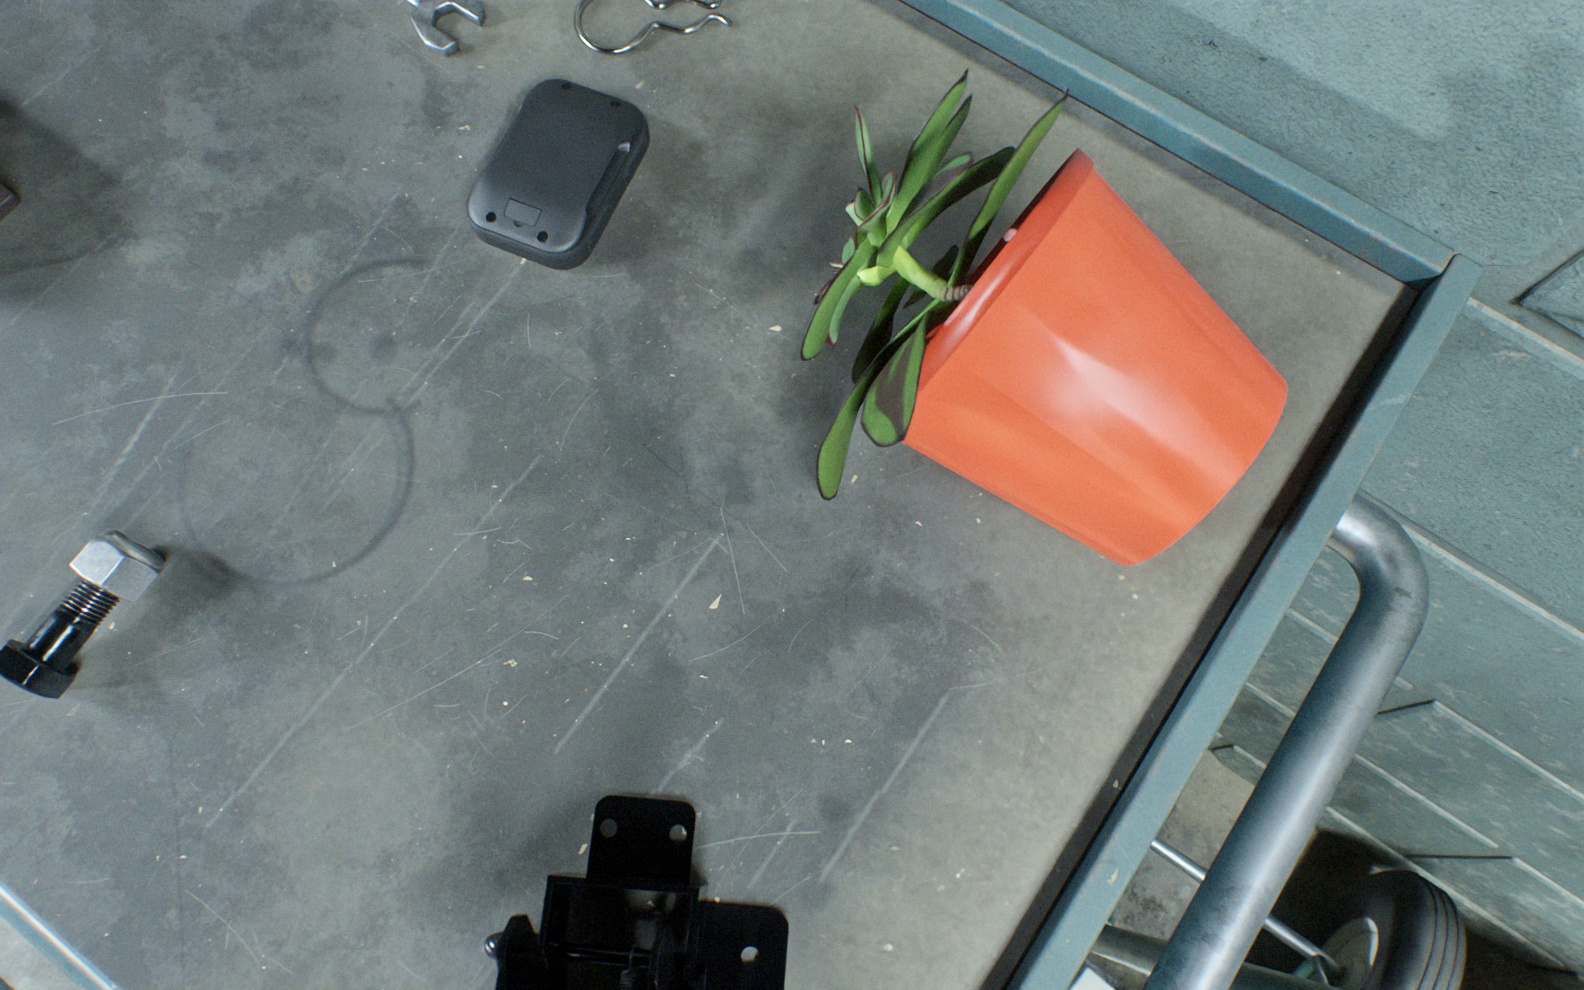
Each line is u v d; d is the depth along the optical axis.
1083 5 0.480
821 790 0.345
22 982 1.228
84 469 0.380
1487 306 0.486
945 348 0.292
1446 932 1.021
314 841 0.341
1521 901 1.059
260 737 0.351
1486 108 0.403
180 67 0.433
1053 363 0.292
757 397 0.388
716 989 0.325
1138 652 0.358
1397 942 1.029
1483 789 0.900
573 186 0.392
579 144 0.397
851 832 0.341
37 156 0.421
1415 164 0.442
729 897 0.336
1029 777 0.346
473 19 0.436
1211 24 0.447
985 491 0.376
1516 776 0.843
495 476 0.379
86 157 0.420
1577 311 0.453
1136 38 0.477
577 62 0.433
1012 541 0.370
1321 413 0.384
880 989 0.327
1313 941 1.187
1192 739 0.337
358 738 0.351
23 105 0.428
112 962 0.331
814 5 0.441
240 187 0.416
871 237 0.321
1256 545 0.370
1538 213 0.426
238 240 0.409
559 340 0.395
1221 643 0.349
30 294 0.402
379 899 0.336
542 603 0.365
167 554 0.371
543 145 0.397
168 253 0.407
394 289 0.402
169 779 0.347
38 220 0.412
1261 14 0.429
